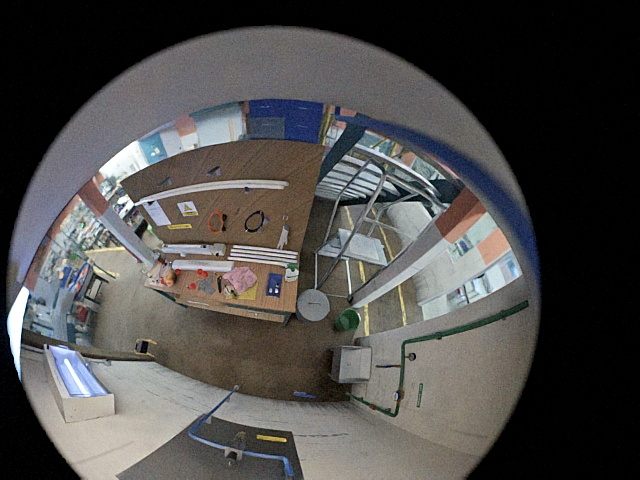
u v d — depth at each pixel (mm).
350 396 1374
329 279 2153
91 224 2272
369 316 1919
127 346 1634
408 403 608
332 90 88
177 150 4234
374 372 1200
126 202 2164
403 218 2362
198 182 681
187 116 2765
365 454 393
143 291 2049
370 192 1539
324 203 2971
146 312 1897
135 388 689
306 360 1702
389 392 871
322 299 1564
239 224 1035
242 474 300
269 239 1162
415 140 55
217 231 1042
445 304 1969
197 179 659
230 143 460
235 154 522
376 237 2594
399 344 960
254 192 757
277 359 1710
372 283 1464
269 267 1198
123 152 1896
